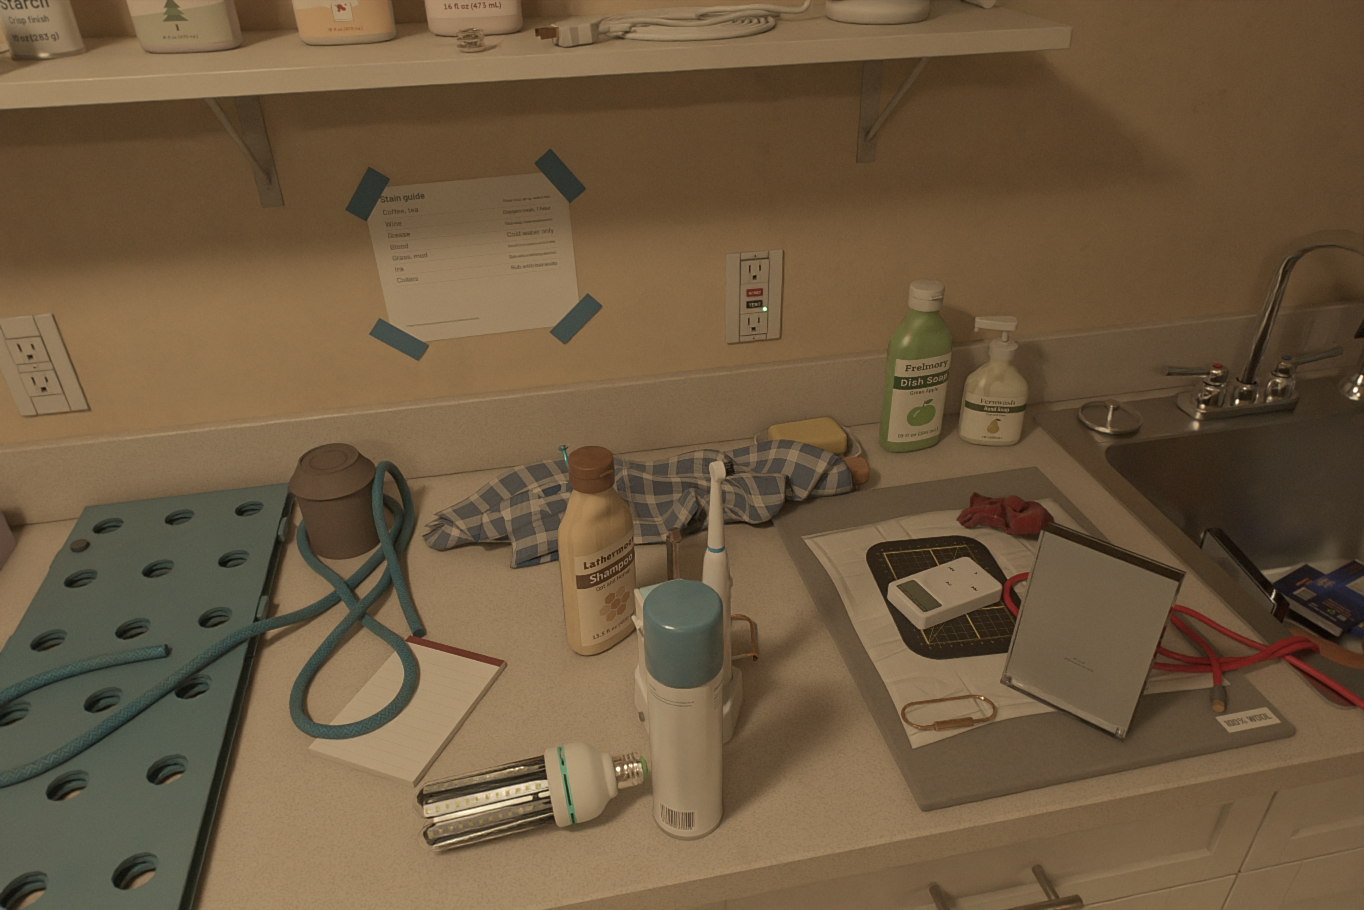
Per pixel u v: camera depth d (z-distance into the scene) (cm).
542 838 75.5
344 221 103.7
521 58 78.5
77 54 82.3
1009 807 77.2
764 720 85.4
